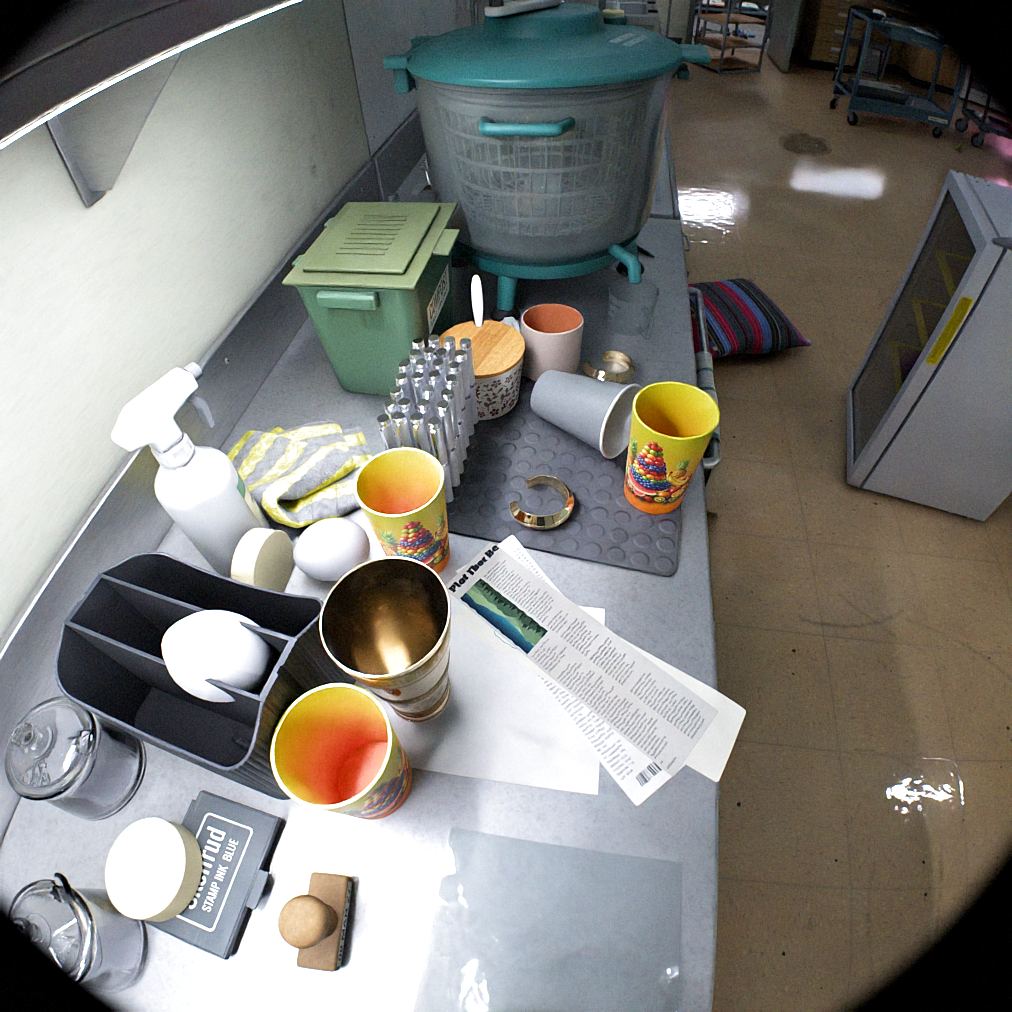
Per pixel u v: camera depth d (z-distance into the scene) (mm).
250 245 743
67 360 485
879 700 1294
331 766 439
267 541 529
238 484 523
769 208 2978
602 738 461
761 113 4100
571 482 635
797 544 1599
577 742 461
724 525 1658
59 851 413
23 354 438
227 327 712
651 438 513
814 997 913
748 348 2056
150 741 400
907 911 989
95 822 431
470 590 557
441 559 557
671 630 520
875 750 1220
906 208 2982
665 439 503
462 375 588
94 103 405
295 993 353
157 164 553
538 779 444
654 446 518
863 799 1155
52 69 192
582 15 612
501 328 695
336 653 382
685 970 351
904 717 1260
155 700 478
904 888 1022
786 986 939
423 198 1181
